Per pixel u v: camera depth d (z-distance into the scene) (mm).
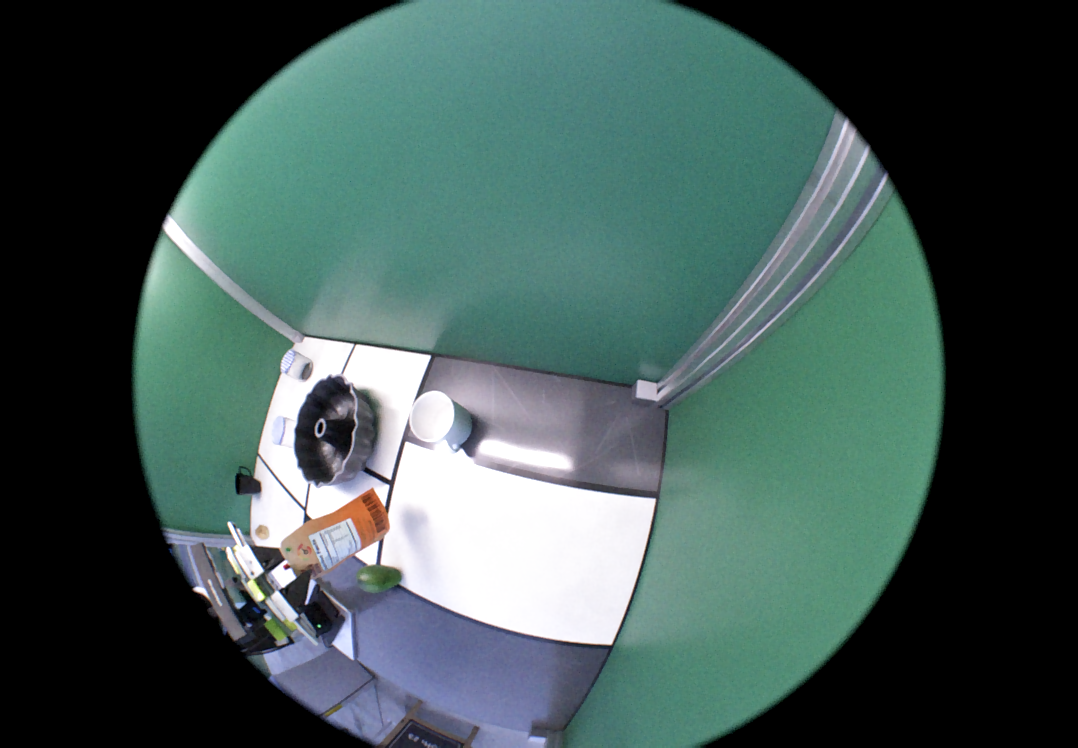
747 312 153
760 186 76
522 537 354
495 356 457
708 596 132
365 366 526
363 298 332
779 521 98
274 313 480
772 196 77
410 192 147
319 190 125
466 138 103
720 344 200
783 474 113
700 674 62
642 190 121
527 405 446
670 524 281
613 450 398
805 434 100
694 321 232
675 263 172
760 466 144
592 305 259
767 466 135
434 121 87
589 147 101
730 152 68
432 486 401
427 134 97
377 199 151
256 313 412
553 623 278
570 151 107
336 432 389
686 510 253
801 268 85
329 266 251
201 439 211
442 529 367
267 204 114
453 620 286
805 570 51
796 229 78
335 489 405
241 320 369
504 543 352
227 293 284
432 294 298
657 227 146
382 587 272
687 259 163
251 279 281
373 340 521
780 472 117
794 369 121
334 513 223
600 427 416
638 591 280
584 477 386
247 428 425
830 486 63
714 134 62
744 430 182
